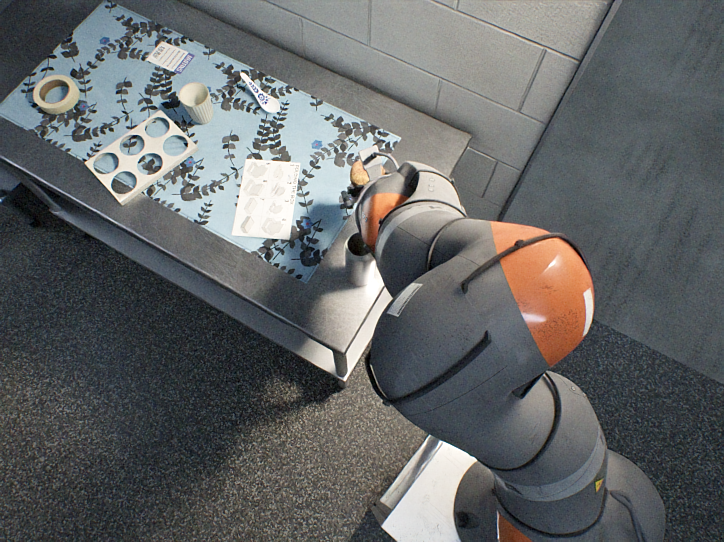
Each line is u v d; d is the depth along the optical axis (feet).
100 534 6.123
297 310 4.042
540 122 4.162
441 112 4.665
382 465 6.382
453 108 4.543
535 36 3.546
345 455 6.425
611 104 8.302
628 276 7.252
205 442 6.488
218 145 4.586
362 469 6.366
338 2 4.208
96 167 4.511
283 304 4.060
